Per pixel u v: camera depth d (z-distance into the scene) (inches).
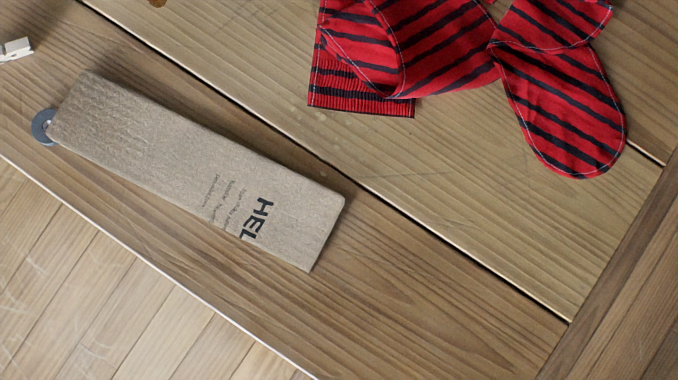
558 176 25.81
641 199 25.66
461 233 25.60
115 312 54.30
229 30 26.68
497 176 25.84
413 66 25.69
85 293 54.51
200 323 54.11
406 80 25.43
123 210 25.86
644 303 53.81
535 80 26.02
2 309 54.44
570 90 26.00
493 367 24.96
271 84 26.39
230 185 25.76
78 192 25.97
